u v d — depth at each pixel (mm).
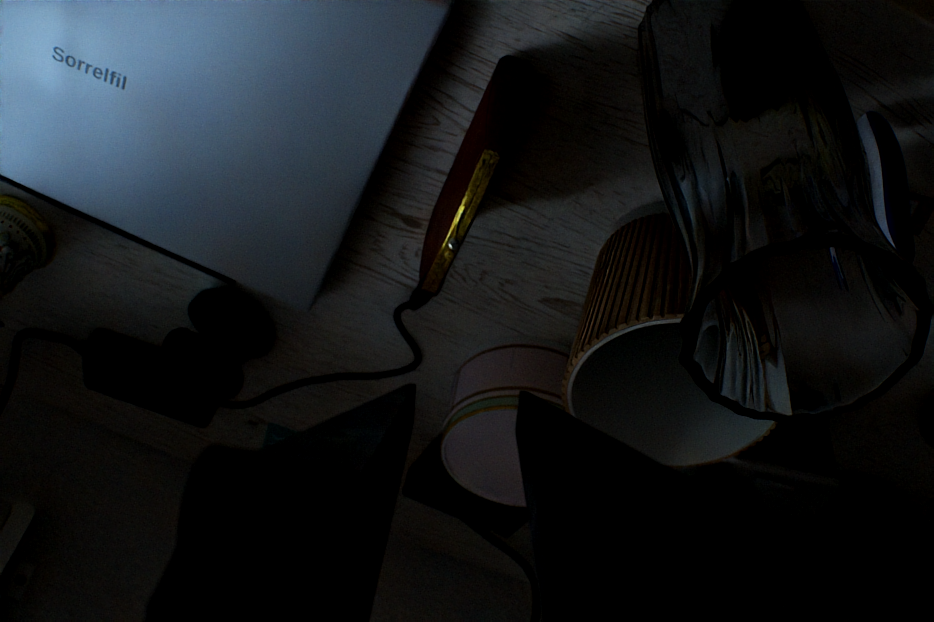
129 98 395
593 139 401
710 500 103
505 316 489
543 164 415
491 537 645
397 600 641
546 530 145
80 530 576
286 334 528
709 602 95
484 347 501
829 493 437
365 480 121
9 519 528
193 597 88
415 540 674
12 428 608
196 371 500
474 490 511
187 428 618
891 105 361
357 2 345
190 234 450
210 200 432
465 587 673
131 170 426
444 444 482
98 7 362
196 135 404
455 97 397
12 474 582
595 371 405
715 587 98
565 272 460
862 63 350
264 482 100
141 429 630
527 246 452
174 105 394
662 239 382
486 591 678
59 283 530
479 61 382
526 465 162
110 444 636
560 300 474
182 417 562
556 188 423
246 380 566
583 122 395
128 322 545
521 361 478
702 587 97
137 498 614
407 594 649
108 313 543
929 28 334
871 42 343
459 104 399
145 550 587
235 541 97
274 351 541
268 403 580
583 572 139
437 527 655
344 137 393
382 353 526
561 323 486
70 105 402
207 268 471
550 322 487
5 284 467
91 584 552
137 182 431
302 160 406
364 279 486
